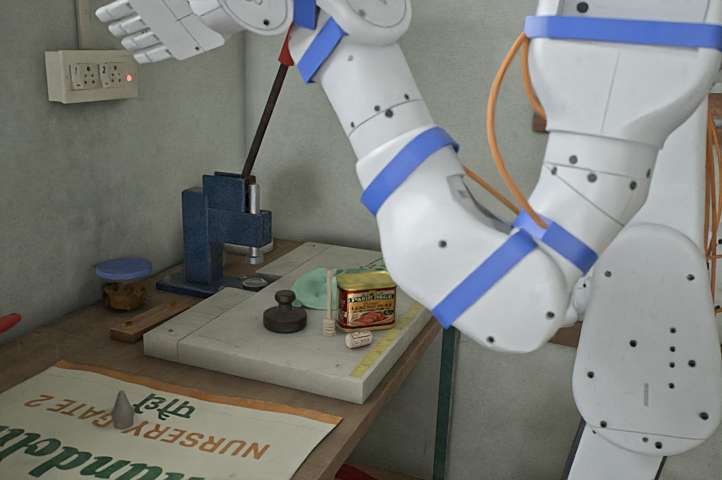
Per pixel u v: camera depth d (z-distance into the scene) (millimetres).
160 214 1487
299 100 1695
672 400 744
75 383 1005
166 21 699
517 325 539
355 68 598
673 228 714
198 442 868
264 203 1803
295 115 1709
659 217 736
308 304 1228
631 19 511
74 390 986
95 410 935
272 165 1767
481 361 1687
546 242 537
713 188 870
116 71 1250
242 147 1766
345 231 1736
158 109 1435
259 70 1714
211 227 1331
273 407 958
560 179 545
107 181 1322
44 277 1206
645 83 508
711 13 494
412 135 584
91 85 1197
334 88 619
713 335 714
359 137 607
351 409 963
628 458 835
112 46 1287
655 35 504
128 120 1354
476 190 1587
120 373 1039
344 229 1736
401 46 1569
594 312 755
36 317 1201
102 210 1319
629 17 532
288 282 1351
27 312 1181
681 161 733
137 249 1431
